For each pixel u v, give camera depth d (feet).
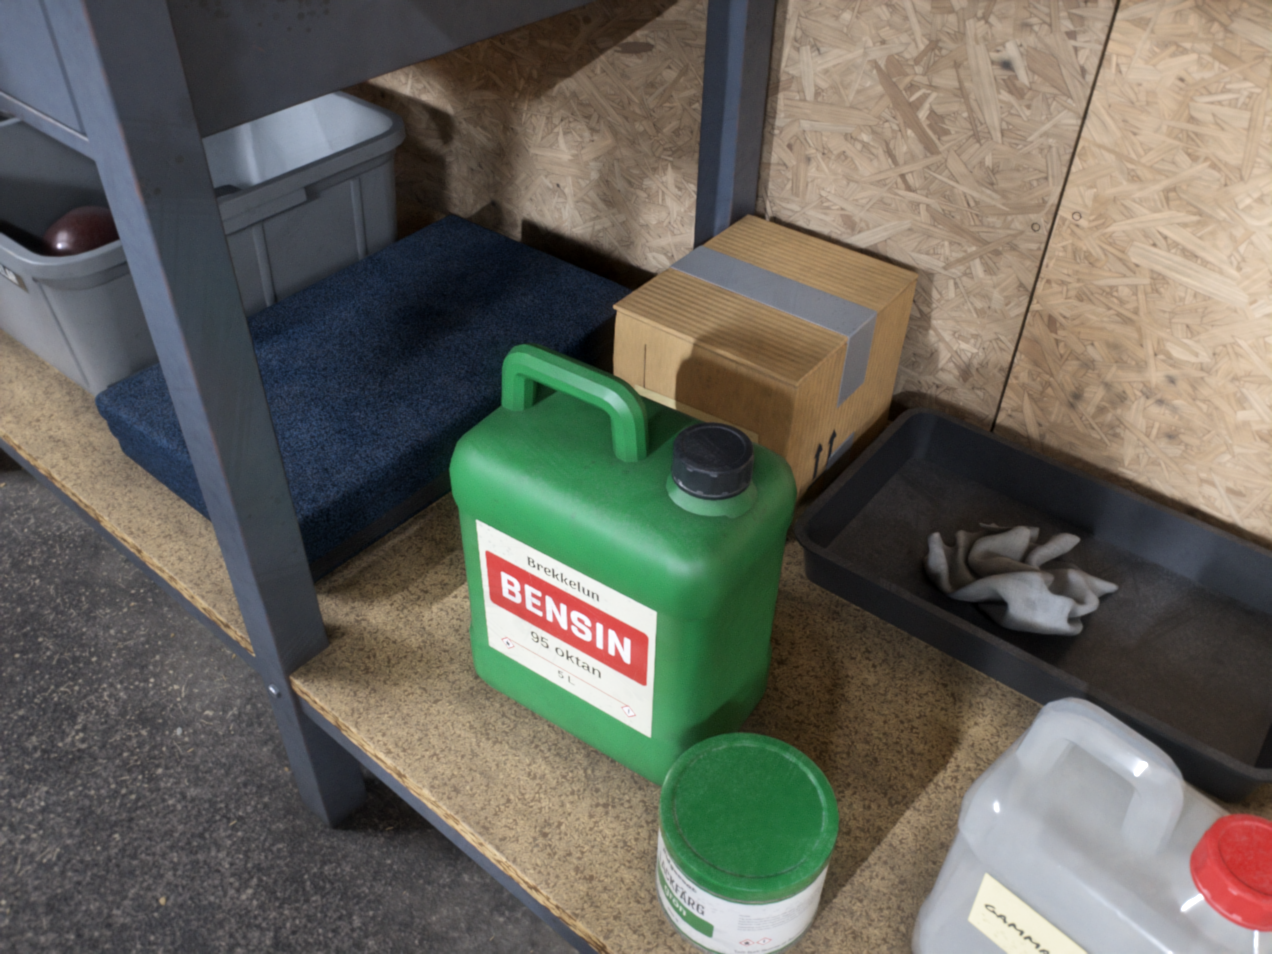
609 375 1.998
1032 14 2.517
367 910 2.769
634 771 2.318
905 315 2.997
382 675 2.525
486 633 2.364
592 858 2.182
